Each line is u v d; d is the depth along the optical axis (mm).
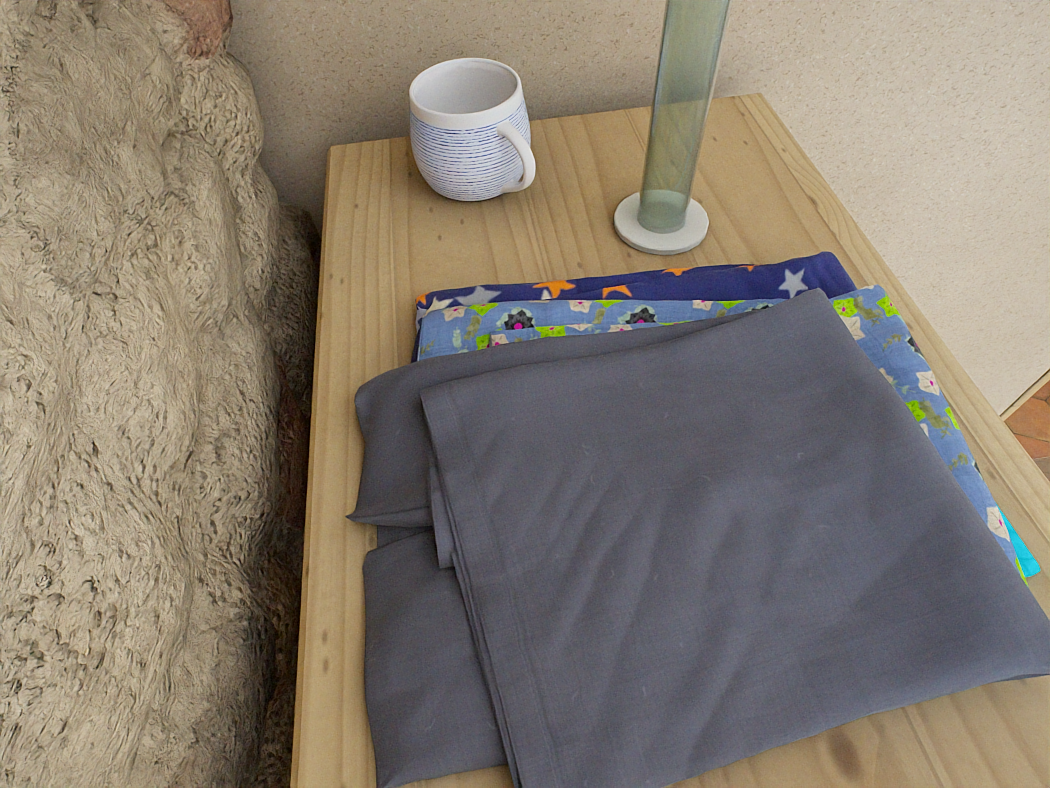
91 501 267
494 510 313
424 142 473
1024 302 992
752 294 416
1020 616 266
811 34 591
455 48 554
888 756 272
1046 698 283
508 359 366
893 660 271
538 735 265
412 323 436
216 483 382
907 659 270
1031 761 270
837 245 463
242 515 398
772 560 298
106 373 293
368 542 342
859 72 630
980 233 848
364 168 548
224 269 422
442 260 473
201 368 407
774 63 609
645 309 400
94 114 307
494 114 452
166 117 383
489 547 306
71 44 308
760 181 512
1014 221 840
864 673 270
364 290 458
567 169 533
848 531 302
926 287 925
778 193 502
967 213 812
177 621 306
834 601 288
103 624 257
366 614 313
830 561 296
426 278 462
